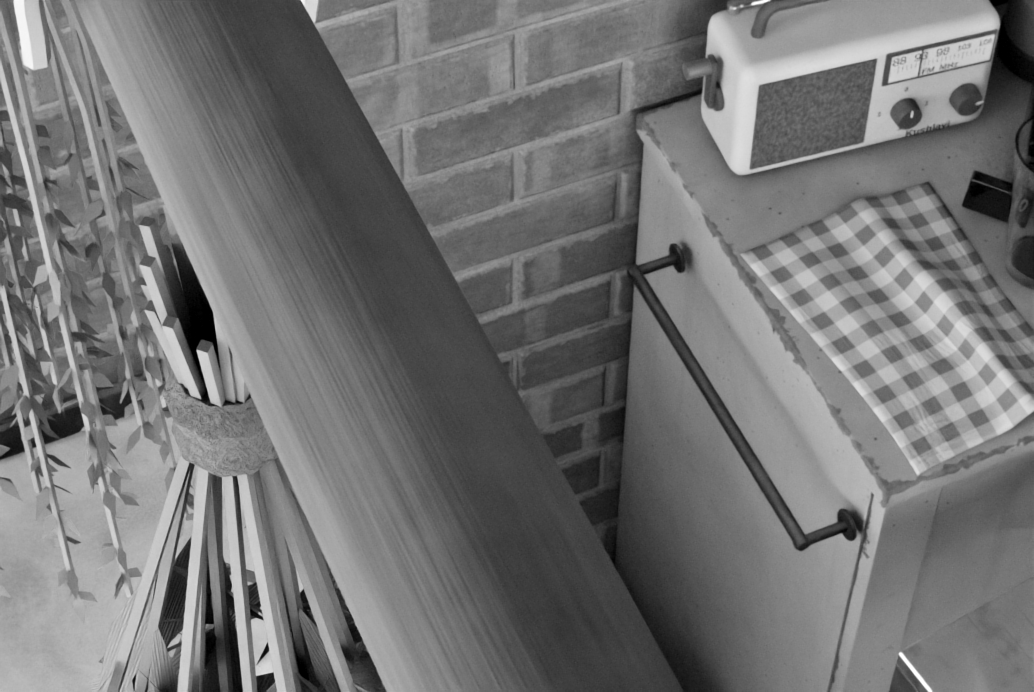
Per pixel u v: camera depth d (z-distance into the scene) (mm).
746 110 1893
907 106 1936
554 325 2209
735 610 2219
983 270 1899
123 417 1935
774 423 1963
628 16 1933
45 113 1744
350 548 186
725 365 2034
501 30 1882
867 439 1786
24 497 1876
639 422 2325
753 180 1968
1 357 1921
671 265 2029
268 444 297
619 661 173
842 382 1823
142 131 221
